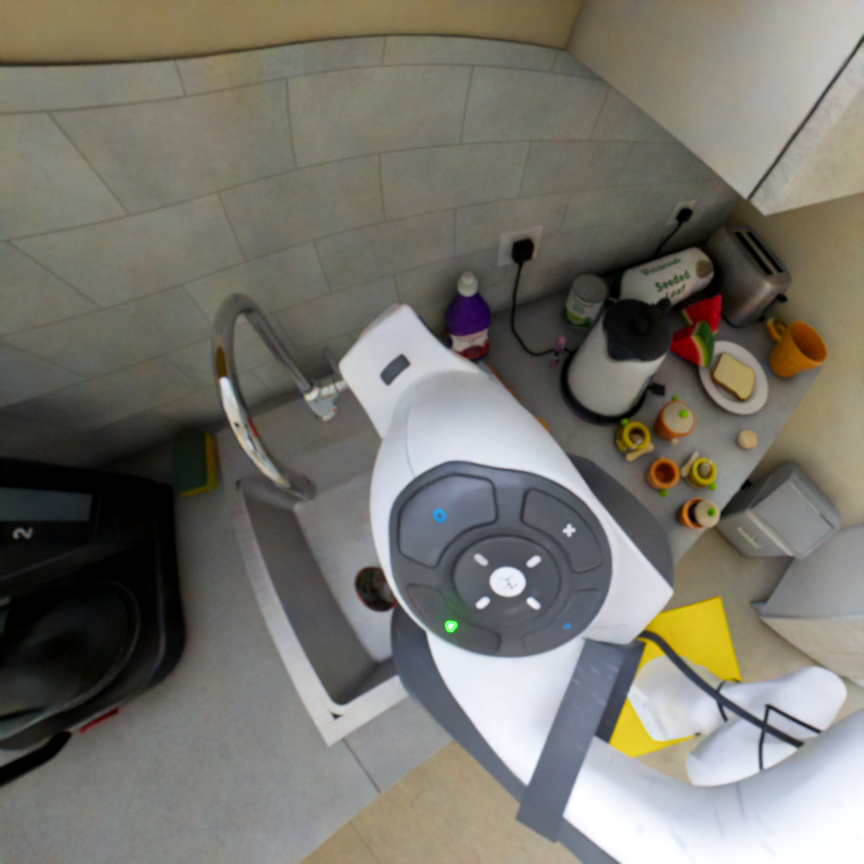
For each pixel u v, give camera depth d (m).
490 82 0.306
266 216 0.176
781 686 0.239
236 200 0.134
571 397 0.595
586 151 0.500
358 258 0.316
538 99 0.369
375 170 0.269
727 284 0.946
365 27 0.164
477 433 0.086
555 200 0.534
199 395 0.134
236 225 0.144
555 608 0.066
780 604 0.984
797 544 1.045
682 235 1.020
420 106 0.264
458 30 0.240
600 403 0.560
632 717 0.290
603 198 0.623
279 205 0.185
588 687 0.073
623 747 0.228
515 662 0.074
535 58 0.322
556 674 0.079
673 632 0.471
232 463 0.158
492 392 0.135
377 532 0.053
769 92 0.221
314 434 0.296
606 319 0.507
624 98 0.466
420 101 0.260
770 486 1.191
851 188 0.466
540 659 0.080
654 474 0.542
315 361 0.330
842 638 0.725
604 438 0.584
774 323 1.038
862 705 0.721
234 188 0.127
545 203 0.522
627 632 0.108
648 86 0.284
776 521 1.085
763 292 0.880
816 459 1.222
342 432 0.333
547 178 0.484
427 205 0.357
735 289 0.927
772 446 1.348
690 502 0.530
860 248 0.938
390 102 0.234
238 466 0.164
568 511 0.081
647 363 0.503
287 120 0.149
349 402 0.369
